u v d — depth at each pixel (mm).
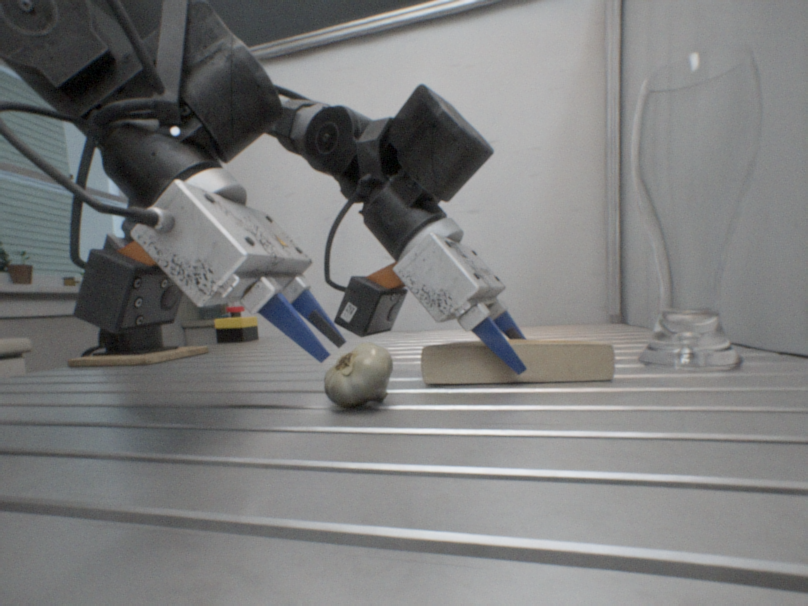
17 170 1735
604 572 101
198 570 112
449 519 131
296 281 306
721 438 188
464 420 236
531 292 906
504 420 231
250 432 238
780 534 113
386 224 359
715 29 491
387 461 182
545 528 122
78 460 206
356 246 990
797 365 330
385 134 354
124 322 273
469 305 303
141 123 254
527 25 851
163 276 293
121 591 105
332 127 371
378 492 153
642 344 505
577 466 164
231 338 948
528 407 257
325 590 101
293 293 308
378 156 347
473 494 146
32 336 1719
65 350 1857
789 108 380
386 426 234
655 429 201
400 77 925
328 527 132
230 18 2232
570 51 838
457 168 330
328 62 962
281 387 370
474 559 110
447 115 315
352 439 215
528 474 163
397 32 916
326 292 1026
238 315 969
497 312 394
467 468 170
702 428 199
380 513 137
